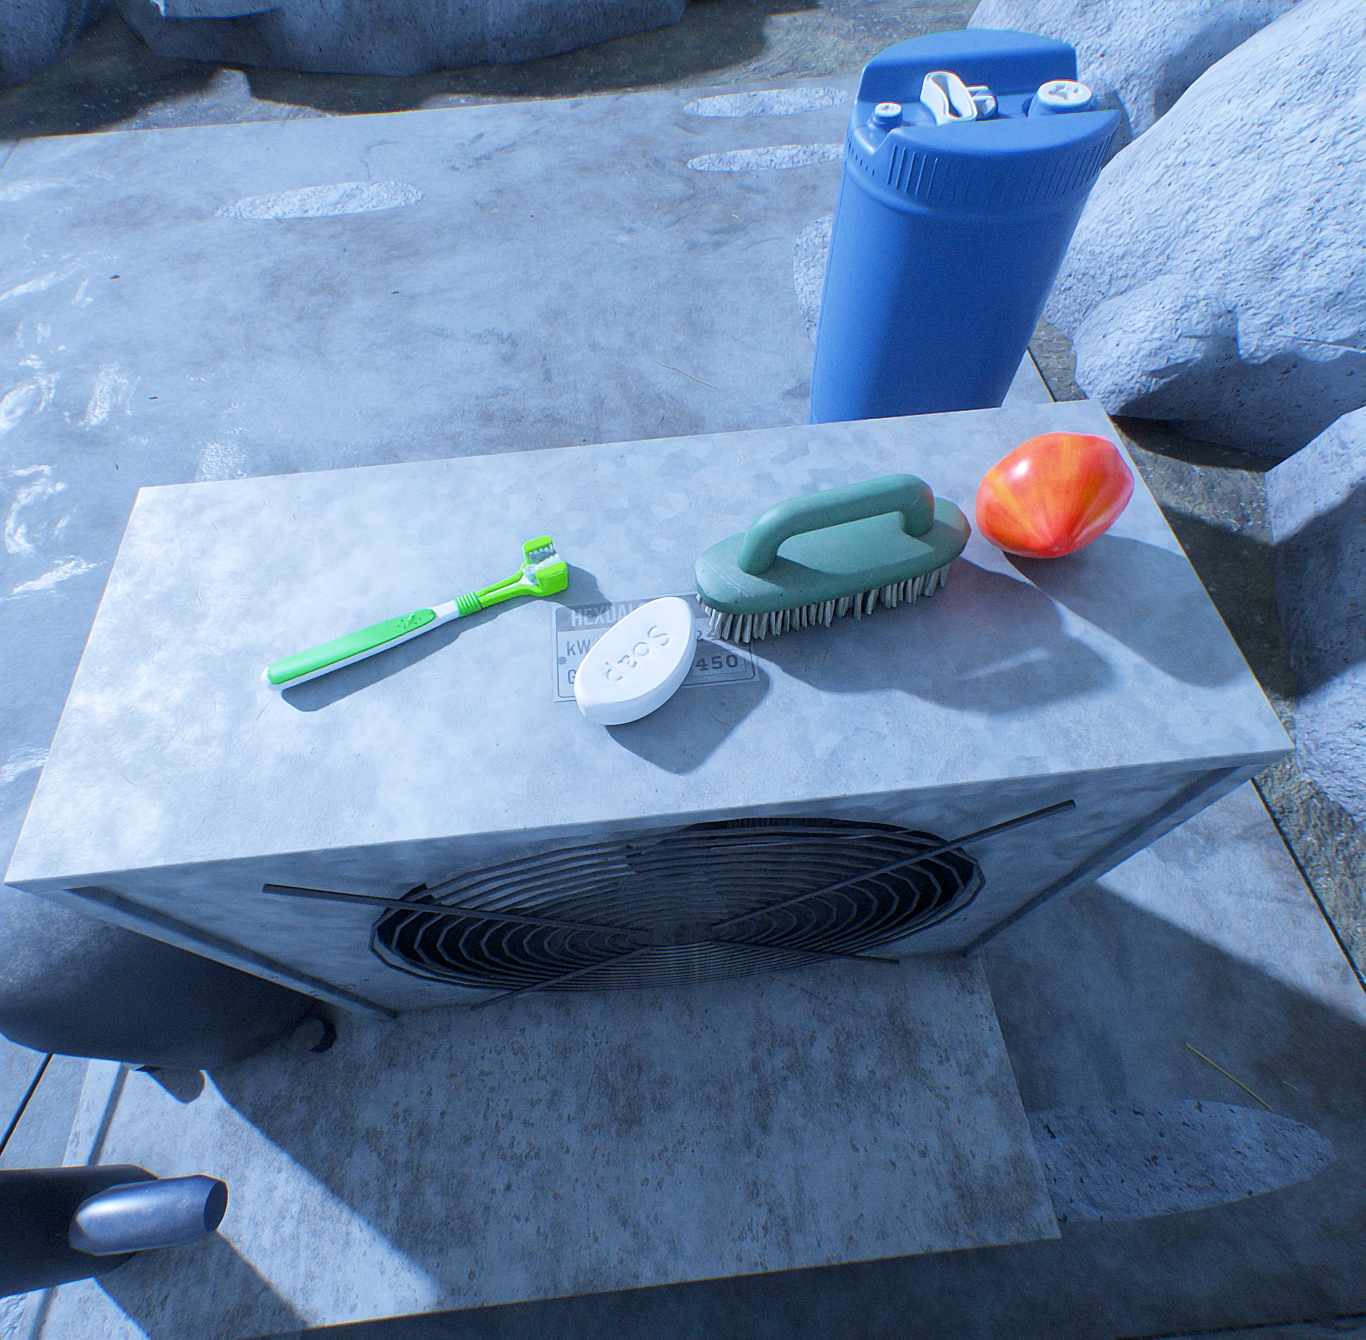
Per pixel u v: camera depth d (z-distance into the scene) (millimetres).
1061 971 1096
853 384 1307
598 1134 888
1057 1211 955
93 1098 921
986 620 510
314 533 565
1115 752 460
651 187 2172
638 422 1688
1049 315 1835
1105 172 1733
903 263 1103
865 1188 855
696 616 518
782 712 480
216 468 1654
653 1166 871
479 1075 922
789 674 494
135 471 1656
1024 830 571
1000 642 501
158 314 1936
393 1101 910
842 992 959
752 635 508
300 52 2569
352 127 2393
